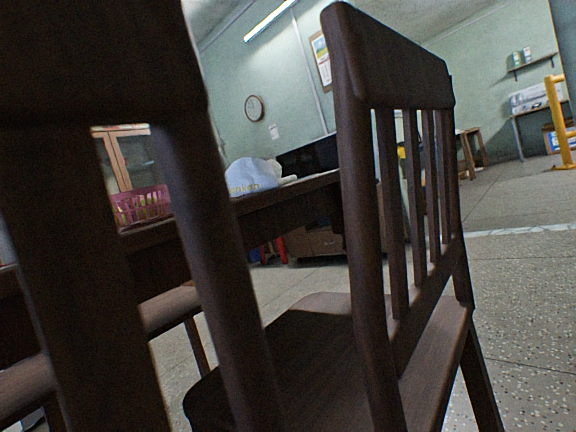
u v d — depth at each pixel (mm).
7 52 95
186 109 139
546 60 4919
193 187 146
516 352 1014
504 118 5417
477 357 580
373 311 264
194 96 139
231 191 562
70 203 113
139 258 440
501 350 1040
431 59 435
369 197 253
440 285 425
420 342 499
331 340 583
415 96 337
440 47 5791
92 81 110
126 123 129
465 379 603
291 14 2729
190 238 153
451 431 811
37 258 106
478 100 5600
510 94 5179
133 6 125
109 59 115
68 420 114
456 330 503
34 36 101
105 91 113
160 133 142
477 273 1632
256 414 176
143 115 127
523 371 934
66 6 109
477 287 1490
